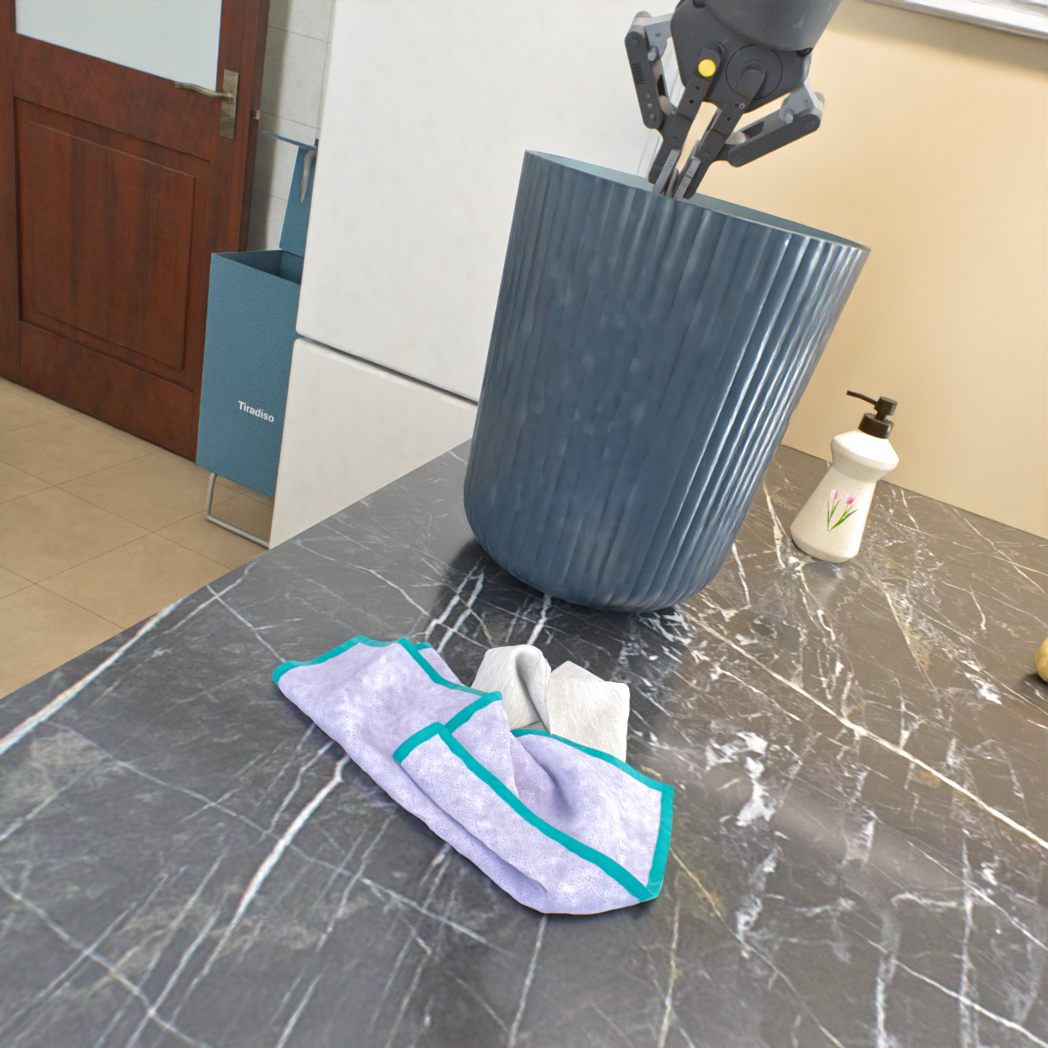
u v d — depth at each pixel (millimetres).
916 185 1034
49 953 316
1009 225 1013
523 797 442
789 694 611
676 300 495
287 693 468
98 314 2391
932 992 404
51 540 1929
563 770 448
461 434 1498
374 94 1344
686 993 370
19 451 2251
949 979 414
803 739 564
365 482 1613
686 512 572
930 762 578
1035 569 998
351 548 638
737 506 601
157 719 434
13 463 2189
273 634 521
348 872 381
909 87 1002
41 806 371
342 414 1579
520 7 1218
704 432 539
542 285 534
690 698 574
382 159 1377
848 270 524
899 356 1107
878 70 1008
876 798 527
